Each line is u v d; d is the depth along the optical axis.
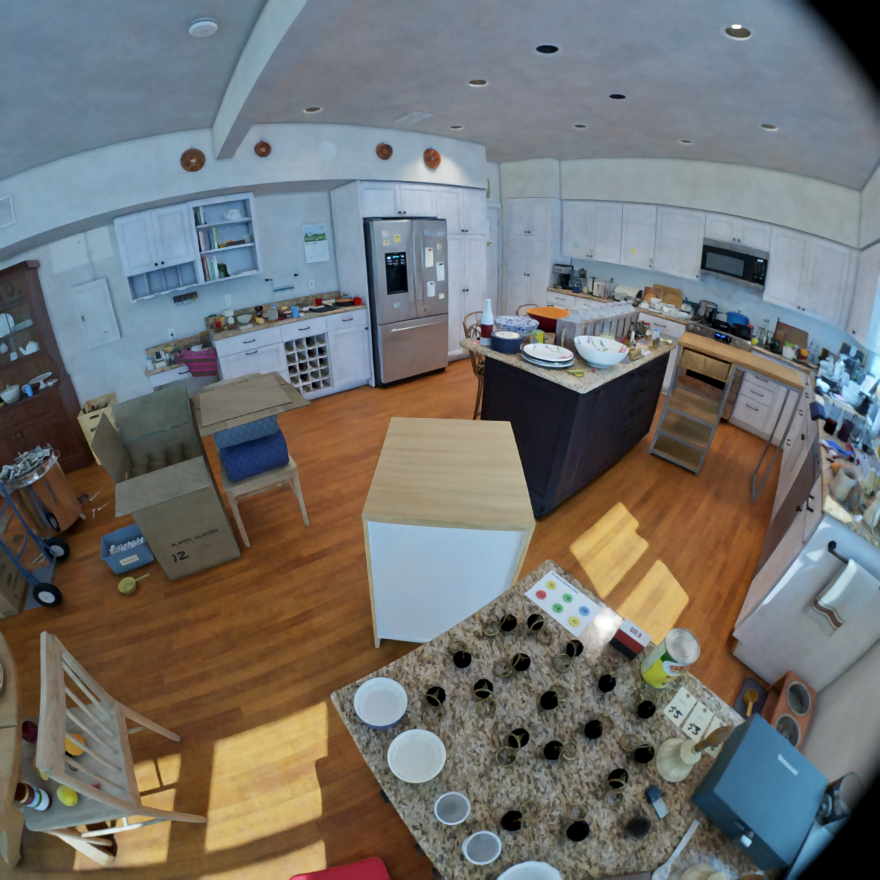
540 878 0.210
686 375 2.910
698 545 1.553
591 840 0.239
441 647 0.604
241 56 1.199
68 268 2.569
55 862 0.430
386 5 0.888
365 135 2.730
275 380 1.979
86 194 1.958
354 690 0.545
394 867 0.638
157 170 2.146
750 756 0.195
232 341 3.095
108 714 0.760
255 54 1.054
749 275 2.042
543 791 0.335
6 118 0.890
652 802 0.247
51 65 0.709
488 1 0.788
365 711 0.503
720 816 0.156
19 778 0.570
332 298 3.990
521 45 1.114
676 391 2.334
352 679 1.326
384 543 1.098
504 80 1.586
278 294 3.640
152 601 1.703
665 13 0.470
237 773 0.959
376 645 1.439
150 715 1.138
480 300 4.232
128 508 1.362
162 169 2.160
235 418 1.614
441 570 1.106
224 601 1.718
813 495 0.745
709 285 2.707
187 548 1.804
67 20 0.500
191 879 0.552
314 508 2.335
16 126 1.015
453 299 4.035
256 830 0.763
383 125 2.695
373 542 1.107
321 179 2.774
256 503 2.419
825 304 1.381
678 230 2.629
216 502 1.778
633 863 0.176
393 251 3.234
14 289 2.341
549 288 4.292
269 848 0.704
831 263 1.184
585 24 0.776
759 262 1.889
